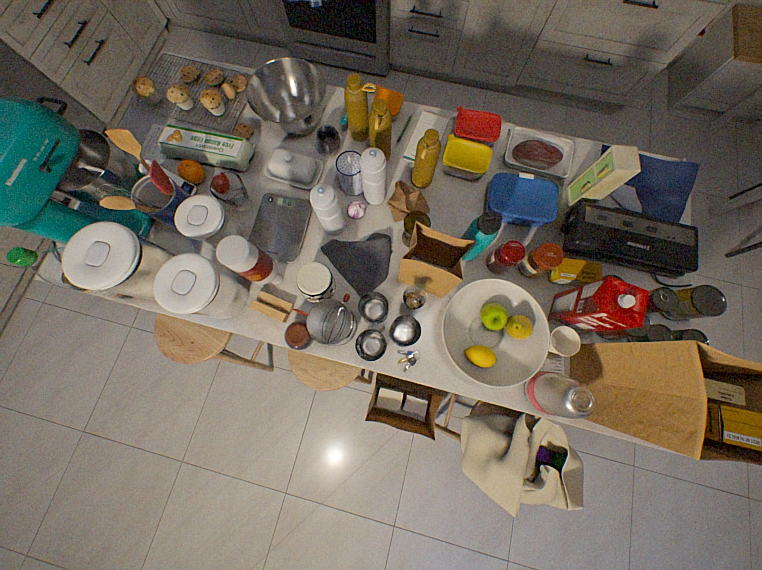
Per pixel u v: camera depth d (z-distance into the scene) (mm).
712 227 1937
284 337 818
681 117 2145
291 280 916
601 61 1737
